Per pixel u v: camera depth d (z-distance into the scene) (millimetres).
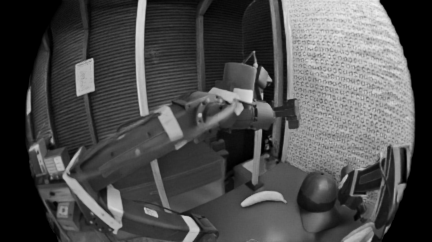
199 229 303
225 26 1679
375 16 189
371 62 313
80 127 1076
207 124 98
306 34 549
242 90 279
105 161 165
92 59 949
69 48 785
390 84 244
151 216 240
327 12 413
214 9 1500
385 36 186
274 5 1206
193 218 335
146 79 1389
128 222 195
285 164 786
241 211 527
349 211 377
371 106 358
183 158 1221
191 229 286
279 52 1362
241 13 1672
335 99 511
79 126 1062
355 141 446
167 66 1467
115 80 1212
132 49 1228
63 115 914
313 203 429
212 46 1662
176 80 1554
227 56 1796
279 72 1416
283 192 594
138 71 337
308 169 682
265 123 333
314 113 617
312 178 494
